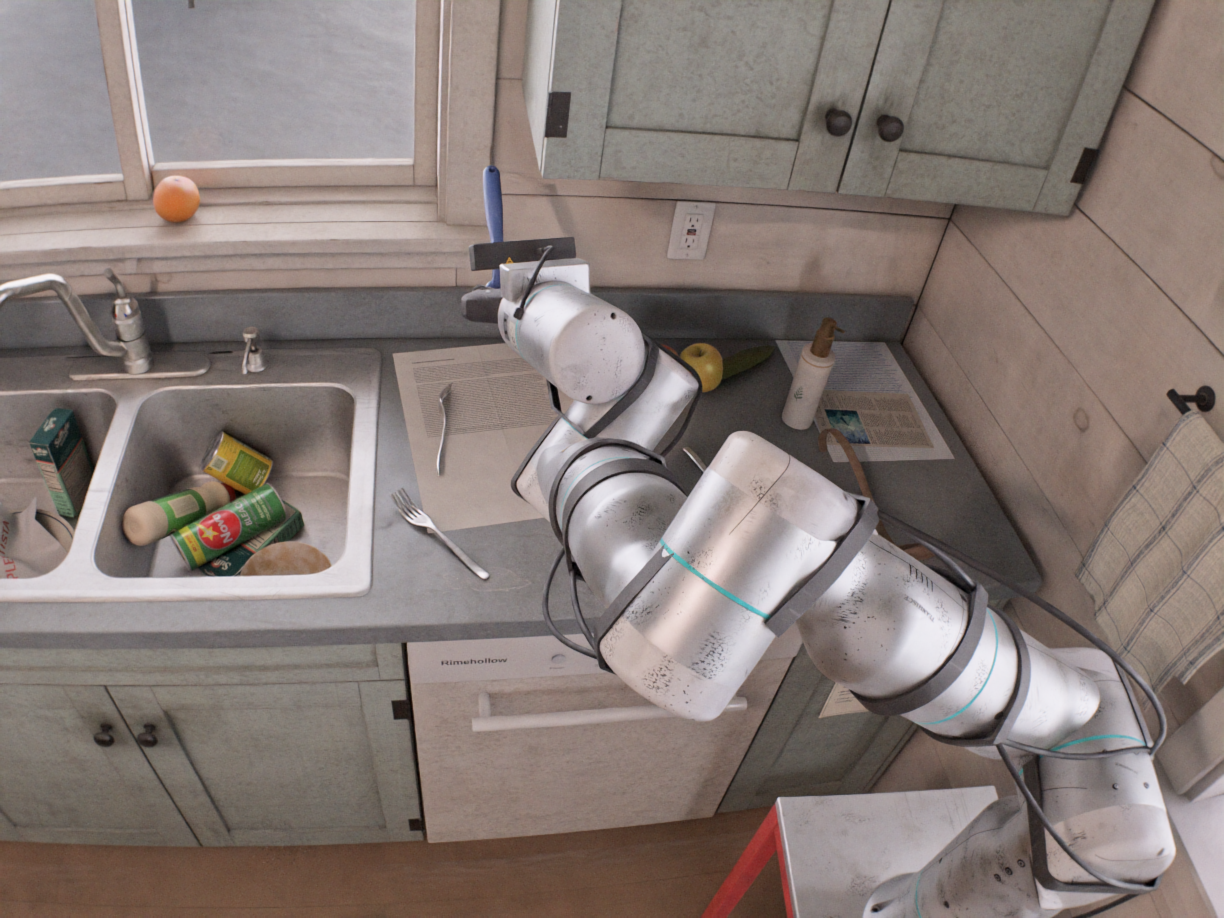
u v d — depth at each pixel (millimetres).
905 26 983
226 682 1215
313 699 1275
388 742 1394
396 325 1533
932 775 1661
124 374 1384
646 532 646
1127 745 645
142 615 1072
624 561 628
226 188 1432
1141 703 1112
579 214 1465
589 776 1565
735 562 542
